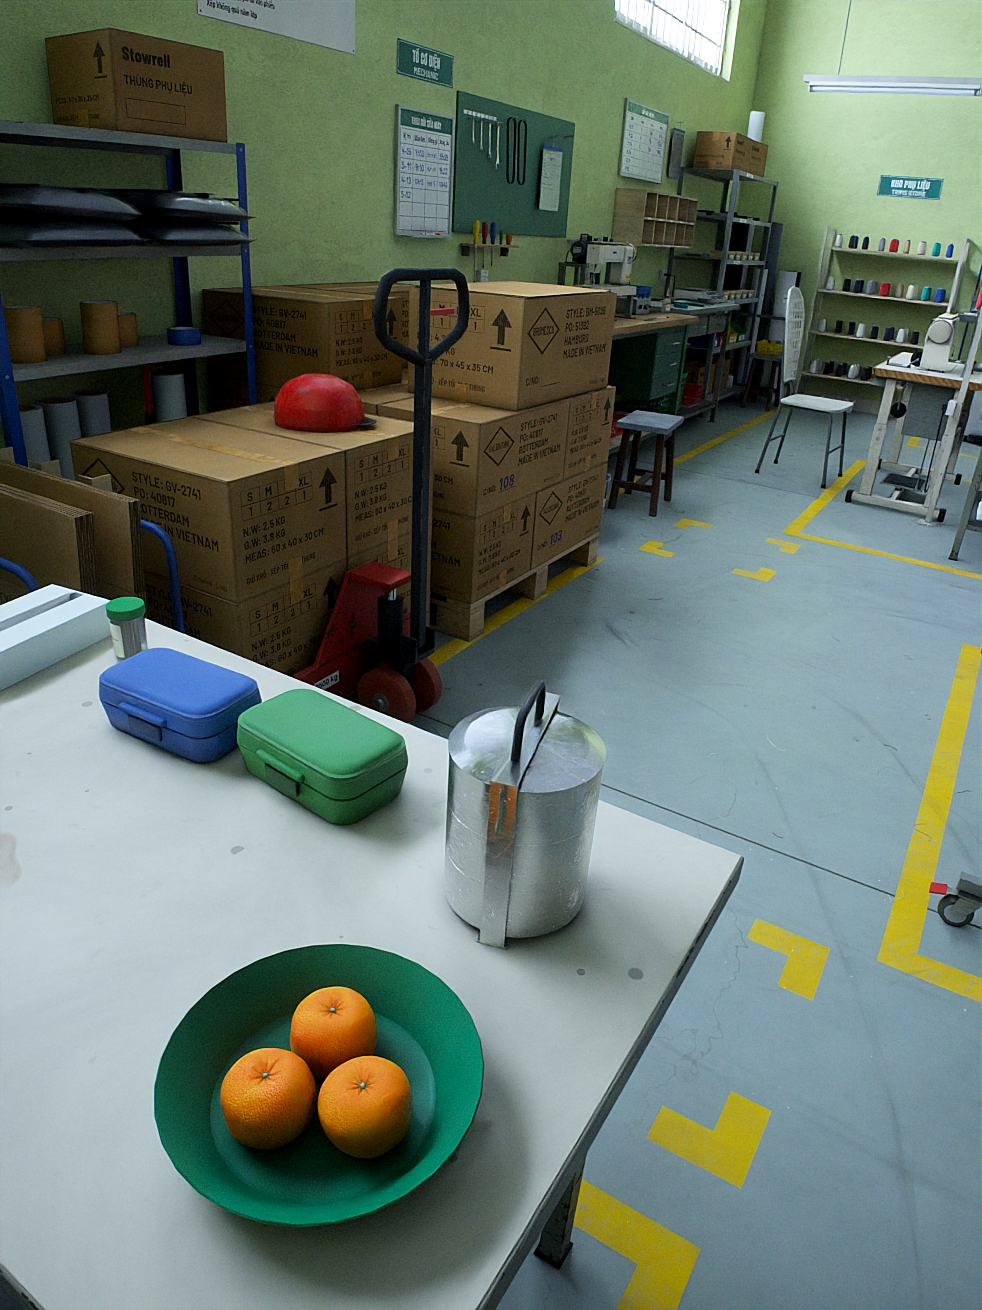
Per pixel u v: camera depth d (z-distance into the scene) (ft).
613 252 15.223
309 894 2.519
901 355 16.750
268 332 9.509
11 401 7.207
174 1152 1.660
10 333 7.343
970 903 5.756
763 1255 3.873
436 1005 2.071
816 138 22.797
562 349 9.603
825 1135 4.449
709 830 6.787
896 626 10.666
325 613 7.643
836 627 10.527
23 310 7.286
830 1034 5.052
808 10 21.738
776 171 23.634
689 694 8.780
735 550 12.895
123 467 6.848
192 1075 1.880
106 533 5.950
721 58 20.993
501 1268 1.615
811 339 24.658
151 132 7.620
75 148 8.123
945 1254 3.884
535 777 2.182
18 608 3.771
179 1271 1.566
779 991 5.340
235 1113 1.739
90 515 5.500
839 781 7.499
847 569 12.446
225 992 2.041
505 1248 1.649
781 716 8.476
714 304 19.661
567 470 10.473
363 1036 1.933
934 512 14.981
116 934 2.326
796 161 23.271
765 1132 4.456
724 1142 4.395
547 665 9.181
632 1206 4.070
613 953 2.379
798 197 23.586
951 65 20.555
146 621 4.097
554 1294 3.687
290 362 9.498
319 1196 1.709
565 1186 1.851
